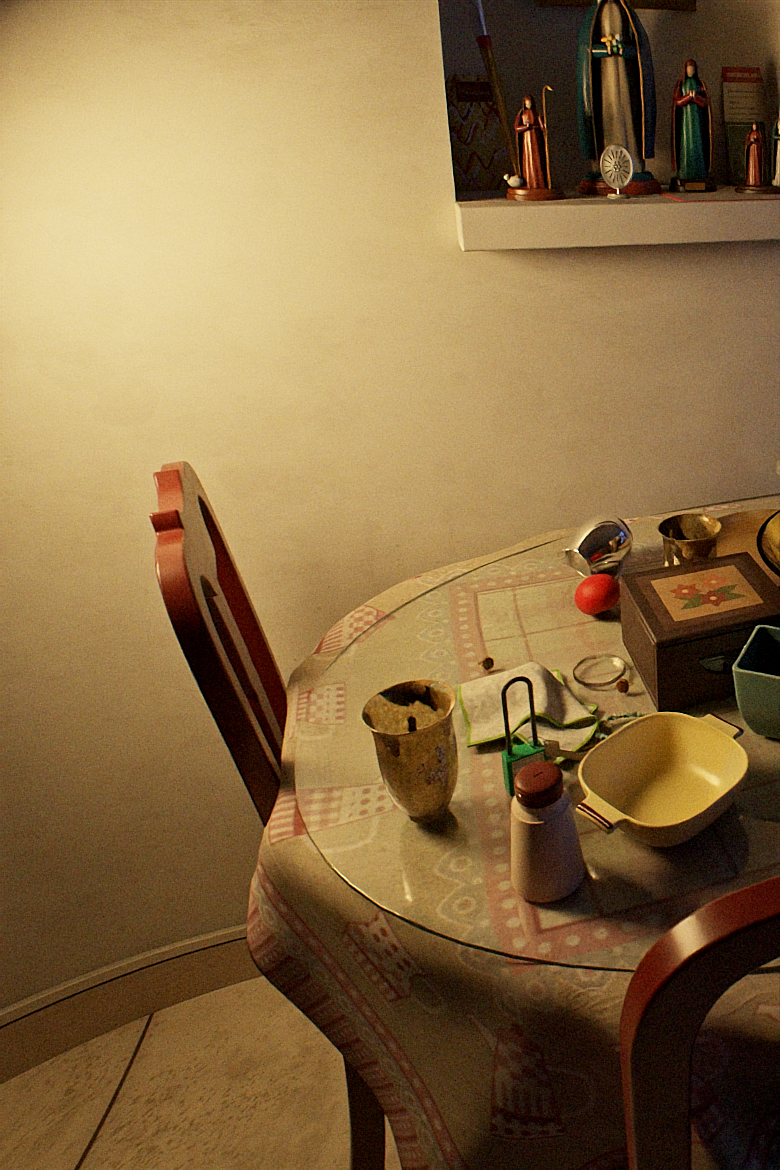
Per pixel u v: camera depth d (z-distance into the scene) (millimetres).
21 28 1022
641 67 1338
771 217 1350
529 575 1288
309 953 834
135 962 1424
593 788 845
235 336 1202
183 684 1321
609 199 1318
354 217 1210
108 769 1319
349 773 904
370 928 761
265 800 894
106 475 1194
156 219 1123
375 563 1372
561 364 1377
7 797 1284
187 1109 1339
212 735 1362
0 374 1114
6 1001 1386
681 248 1386
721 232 1329
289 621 1352
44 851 1327
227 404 1225
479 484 1391
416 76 1183
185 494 981
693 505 1538
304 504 1306
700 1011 502
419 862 798
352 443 1304
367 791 882
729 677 1016
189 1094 1355
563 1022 697
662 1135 557
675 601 1038
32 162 1059
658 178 1538
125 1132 1330
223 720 848
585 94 1334
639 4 1426
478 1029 745
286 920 832
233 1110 1330
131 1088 1375
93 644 1256
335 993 839
